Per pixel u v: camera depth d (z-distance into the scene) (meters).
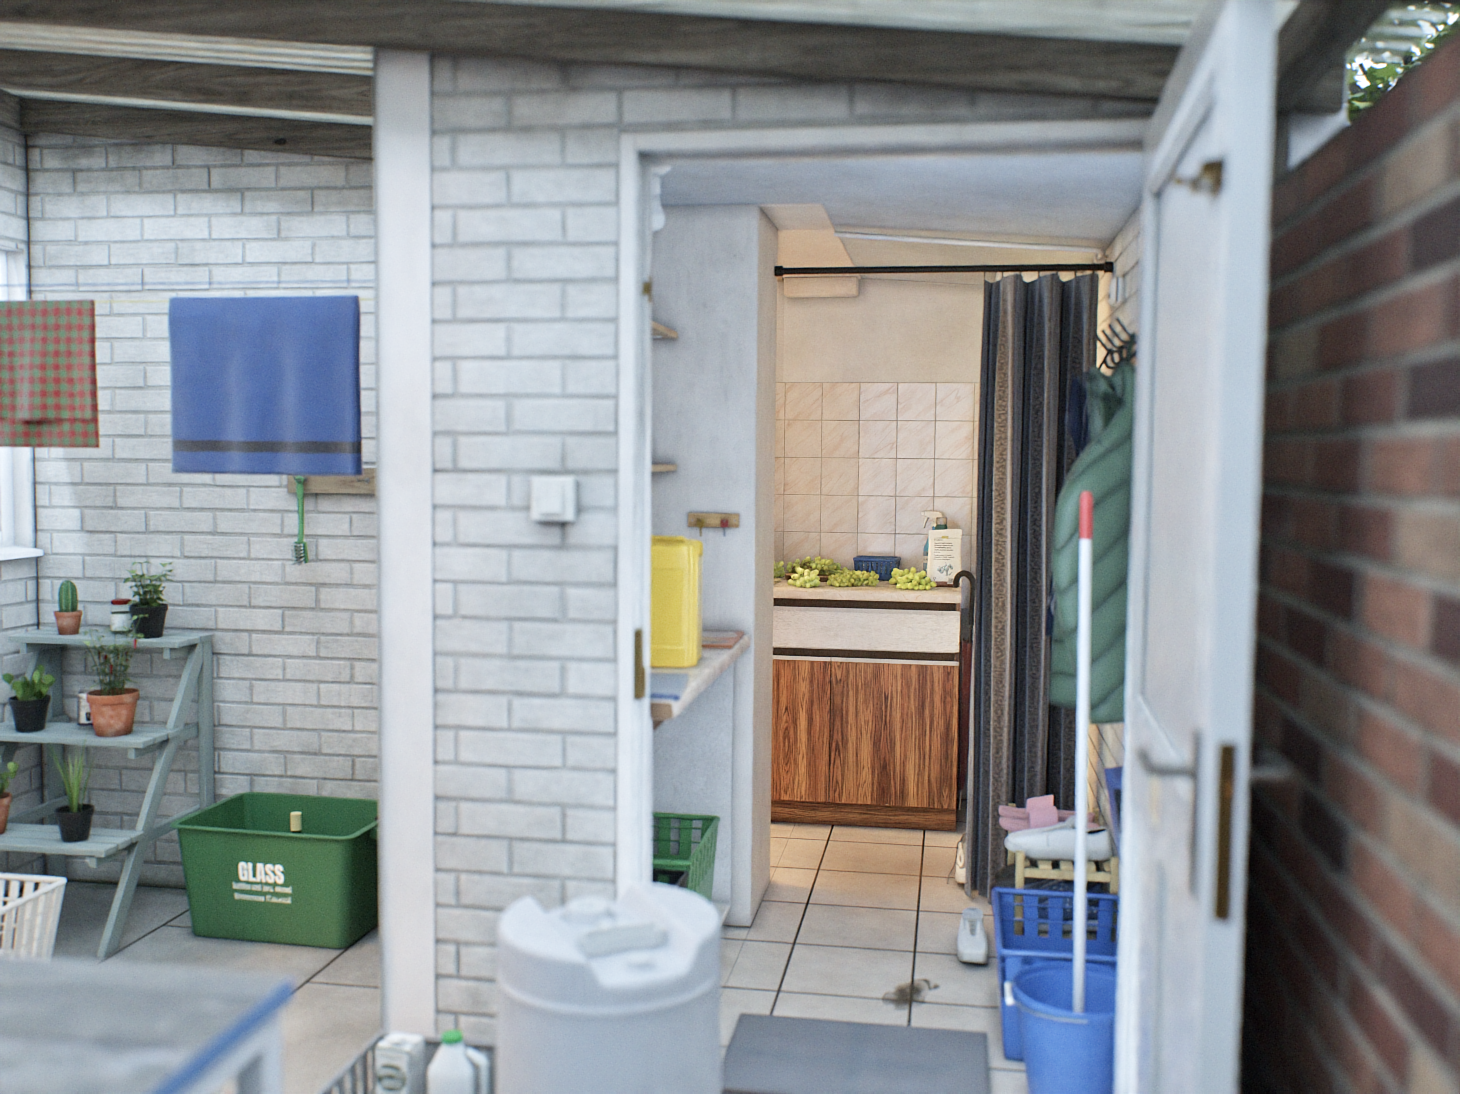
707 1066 2.018
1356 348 1.534
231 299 3.267
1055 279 3.889
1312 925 1.662
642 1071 1.932
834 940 3.788
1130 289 3.565
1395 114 1.411
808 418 5.361
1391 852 1.377
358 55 3.069
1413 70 1.371
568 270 2.599
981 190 3.361
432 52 2.592
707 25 2.461
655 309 3.812
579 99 2.574
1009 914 3.436
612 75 2.561
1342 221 1.598
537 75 2.584
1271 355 1.949
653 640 3.208
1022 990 2.895
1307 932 1.685
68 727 3.923
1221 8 1.537
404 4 2.553
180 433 3.300
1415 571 1.325
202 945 3.701
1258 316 1.471
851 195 3.568
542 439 2.630
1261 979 1.923
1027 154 2.506
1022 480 4.093
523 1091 1.965
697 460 3.820
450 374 2.652
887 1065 2.998
